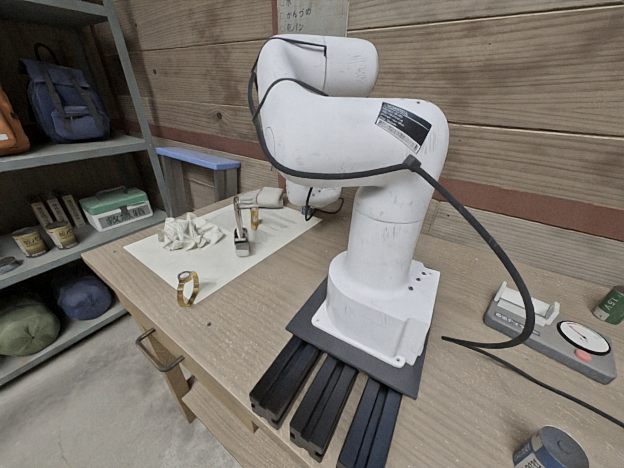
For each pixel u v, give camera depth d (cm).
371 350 31.1
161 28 93.3
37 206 109.8
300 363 30.6
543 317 40.2
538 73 44.0
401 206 24.0
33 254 101.4
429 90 54.1
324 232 66.6
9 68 105.2
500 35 44.8
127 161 151.3
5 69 104.5
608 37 38.4
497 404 30.8
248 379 32.7
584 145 44.5
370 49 33.6
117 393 104.2
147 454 87.3
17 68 96.4
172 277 49.5
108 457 86.3
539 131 47.4
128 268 51.7
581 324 38.5
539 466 23.0
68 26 109.3
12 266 94.7
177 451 88.2
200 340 37.5
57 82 99.1
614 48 38.5
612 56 38.9
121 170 148.0
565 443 22.5
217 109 94.1
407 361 30.2
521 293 17.8
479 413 29.9
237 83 83.4
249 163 96.3
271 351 36.2
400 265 28.0
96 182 141.9
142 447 88.9
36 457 85.9
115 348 121.9
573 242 50.9
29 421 94.9
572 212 48.9
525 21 42.4
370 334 30.1
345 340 32.6
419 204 24.1
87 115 105.7
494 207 56.0
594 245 49.3
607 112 41.4
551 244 53.1
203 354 35.6
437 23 49.0
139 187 161.3
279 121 20.2
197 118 103.0
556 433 23.2
